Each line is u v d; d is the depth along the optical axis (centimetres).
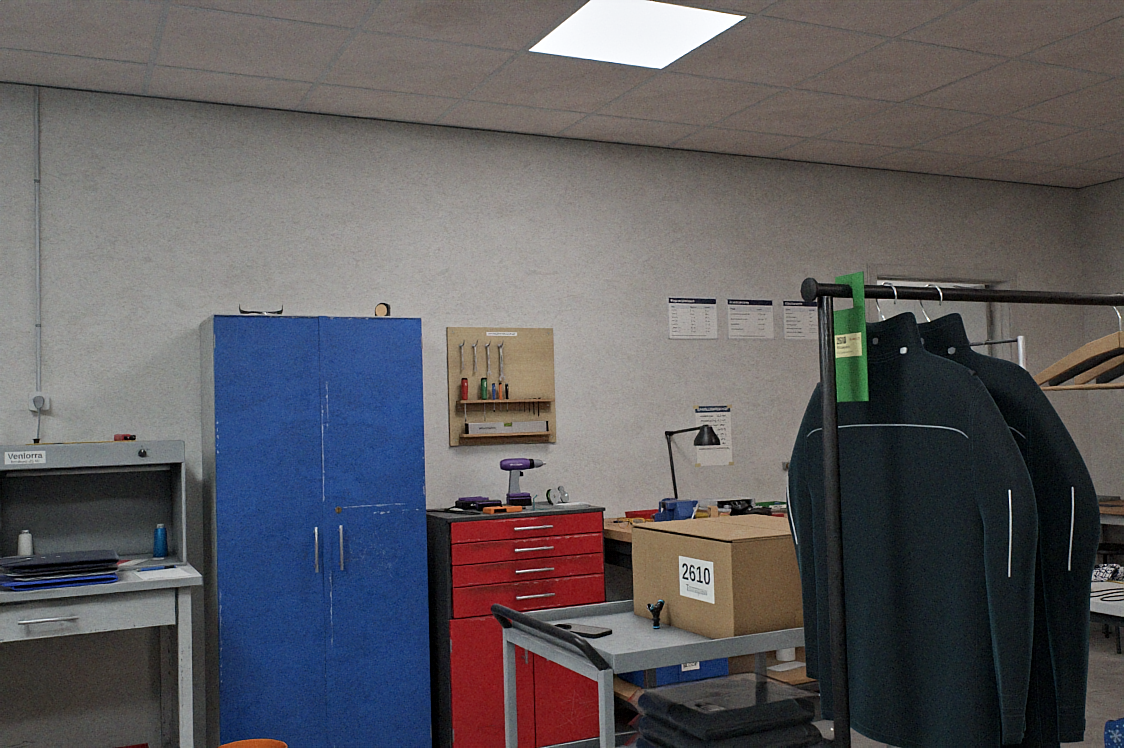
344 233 451.0
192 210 424.5
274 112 440.7
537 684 423.1
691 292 525.6
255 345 391.6
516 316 483.8
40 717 392.2
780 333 548.1
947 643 175.2
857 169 576.1
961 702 171.4
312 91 416.3
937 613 177.5
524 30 358.2
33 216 399.5
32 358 397.0
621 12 345.4
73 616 323.8
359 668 402.4
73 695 397.3
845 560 198.5
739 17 352.8
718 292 532.6
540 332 487.0
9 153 397.0
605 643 244.7
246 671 384.5
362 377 408.5
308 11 336.6
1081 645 167.5
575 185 500.4
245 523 386.9
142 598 336.4
